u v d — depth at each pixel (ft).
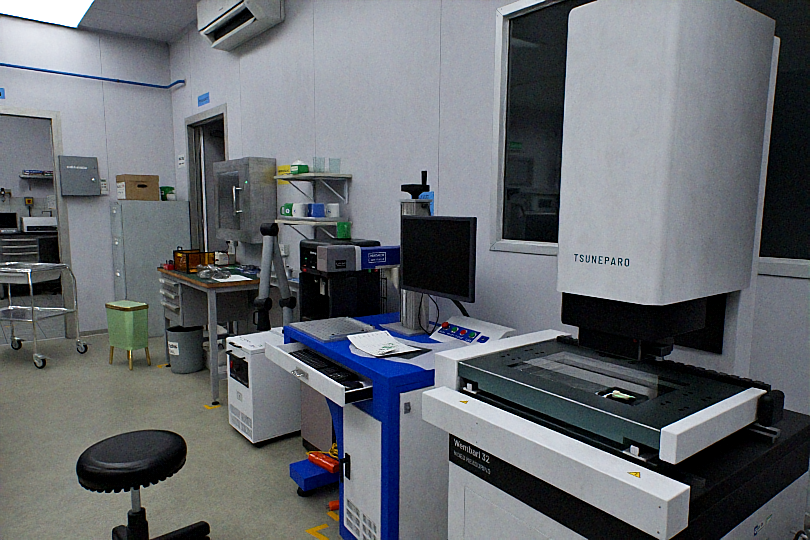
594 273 3.870
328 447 8.767
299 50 11.417
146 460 5.667
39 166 26.052
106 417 10.900
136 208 16.689
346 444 6.439
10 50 15.587
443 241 6.568
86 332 17.442
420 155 8.656
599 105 3.752
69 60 16.461
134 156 17.795
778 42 4.344
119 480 5.477
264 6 11.489
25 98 15.896
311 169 10.218
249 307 14.485
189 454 9.300
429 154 8.488
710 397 3.724
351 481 6.391
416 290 7.045
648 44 3.457
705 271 3.888
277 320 13.200
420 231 6.895
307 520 7.379
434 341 7.055
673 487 3.000
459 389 4.565
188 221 17.683
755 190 4.249
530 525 3.717
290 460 9.088
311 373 6.254
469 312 8.048
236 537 7.007
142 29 16.750
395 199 9.240
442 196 8.324
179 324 13.080
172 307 13.045
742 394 3.734
